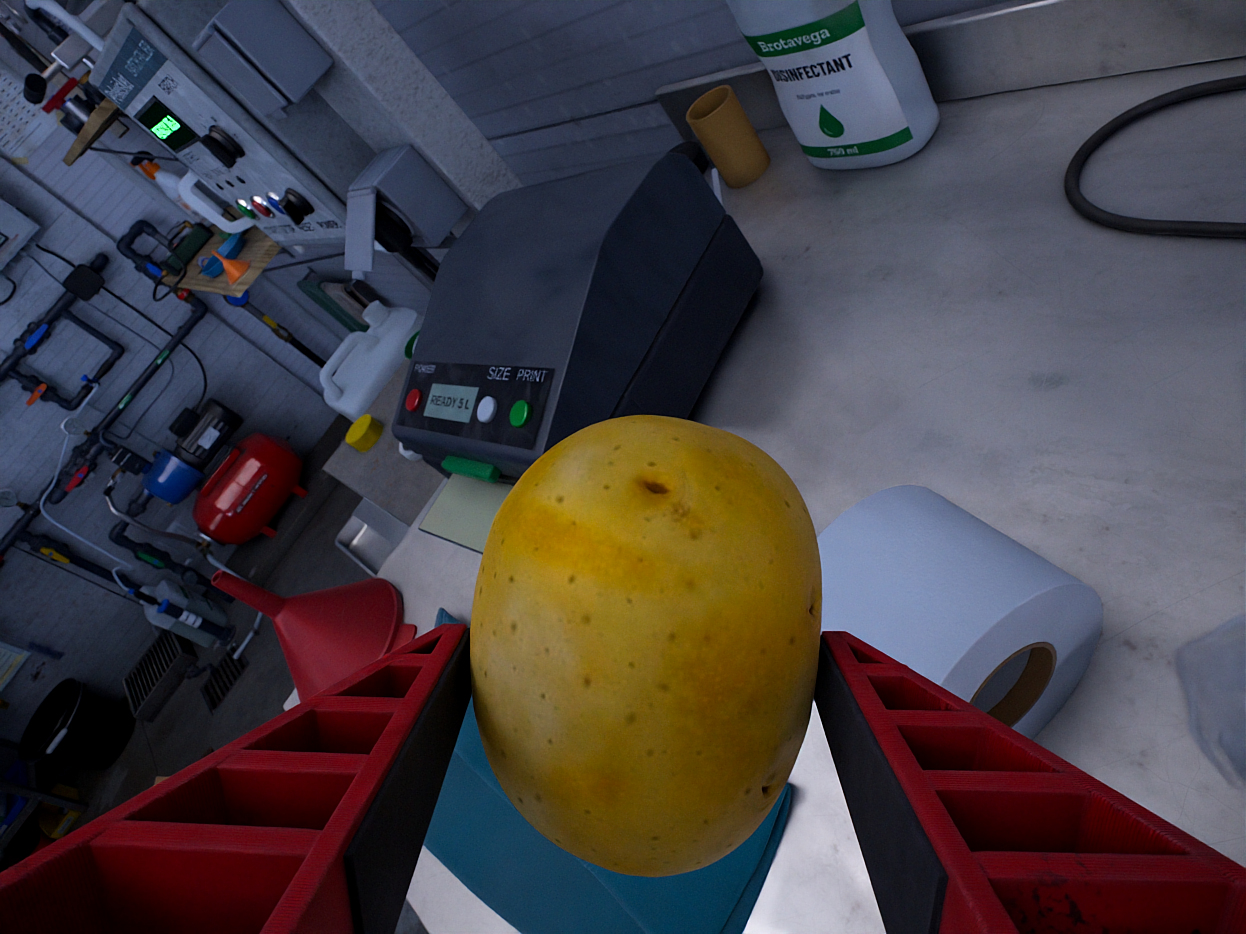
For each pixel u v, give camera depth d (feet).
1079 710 0.957
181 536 8.642
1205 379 1.093
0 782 7.882
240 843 0.255
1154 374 1.142
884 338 1.505
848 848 1.026
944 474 1.259
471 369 1.659
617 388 1.524
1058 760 0.300
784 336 1.682
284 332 9.387
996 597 0.800
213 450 8.651
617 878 1.188
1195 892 0.237
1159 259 1.244
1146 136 1.401
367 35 1.850
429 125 1.993
